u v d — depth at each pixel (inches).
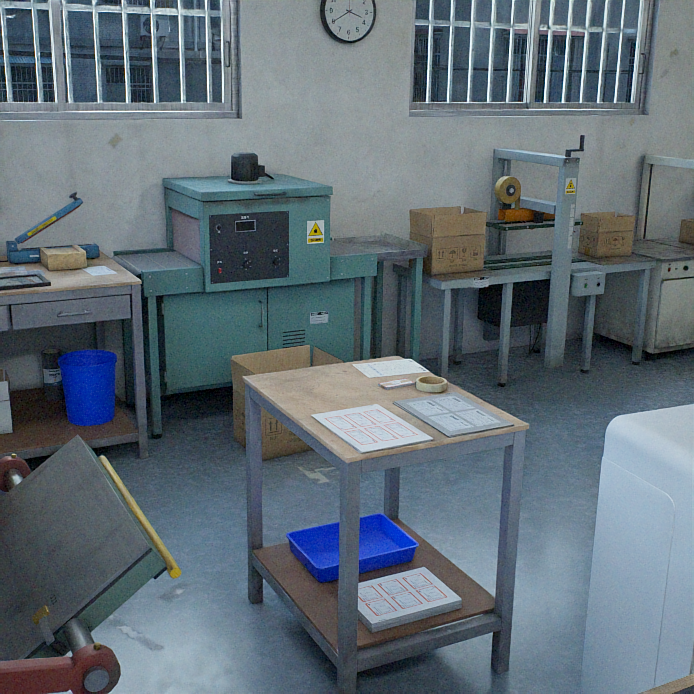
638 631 93.00
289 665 112.16
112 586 66.18
